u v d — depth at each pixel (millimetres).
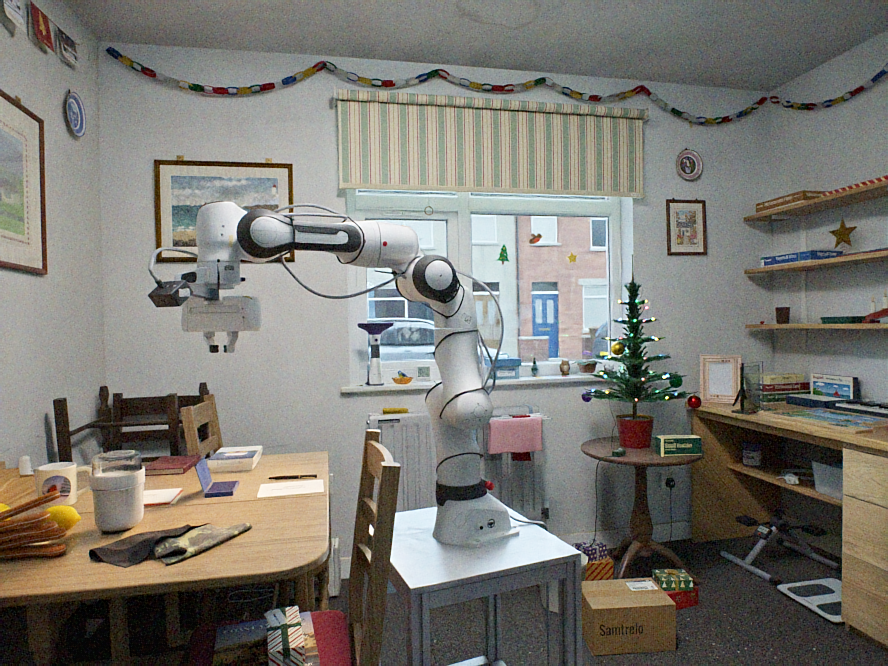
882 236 2381
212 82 2397
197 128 2388
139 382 2356
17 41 1680
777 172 2942
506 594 2353
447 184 2556
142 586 903
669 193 2860
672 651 1907
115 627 1289
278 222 1118
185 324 1206
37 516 985
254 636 1214
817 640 1936
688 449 2260
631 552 2372
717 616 2124
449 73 2612
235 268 1174
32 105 1770
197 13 2120
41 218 1802
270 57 2445
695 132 2886
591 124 2691
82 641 1796
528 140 2626
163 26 2203
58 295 1929
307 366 2499
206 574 937
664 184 2853
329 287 2514
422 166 2529
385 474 1014
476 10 2154
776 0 2103
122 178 2329
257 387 2456
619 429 2465
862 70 2441
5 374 1593
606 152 2711
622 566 2341
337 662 1125
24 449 1682
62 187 1973
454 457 1352
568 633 1267
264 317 2458
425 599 1133
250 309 1139
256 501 1329
